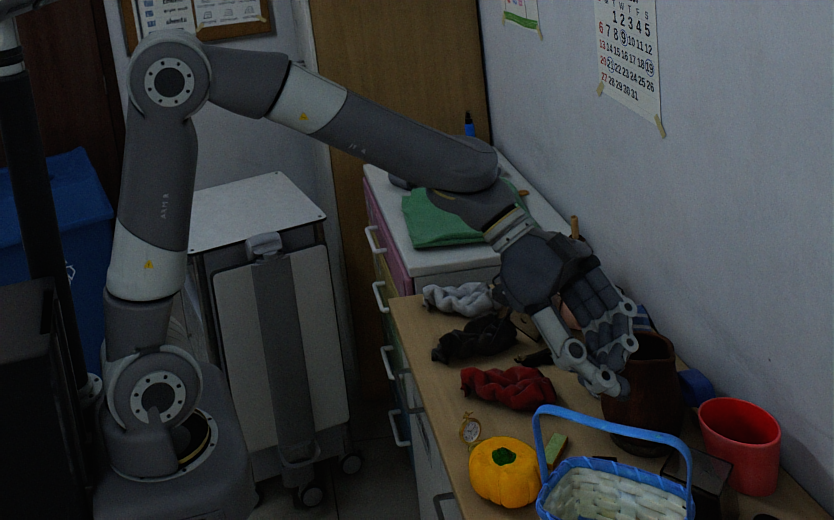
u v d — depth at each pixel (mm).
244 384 2282
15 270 3064
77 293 3154
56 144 3803
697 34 1351
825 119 1050
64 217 3100
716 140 1334
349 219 2775
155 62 937
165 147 956
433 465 1646
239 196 2643
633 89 1623
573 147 2006
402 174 1000
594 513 1168
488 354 1638
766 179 1202
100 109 3775
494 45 2558
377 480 2490
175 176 966
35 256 1127
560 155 2107
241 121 3778
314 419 2355
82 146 3804
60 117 3782
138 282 973
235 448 1022
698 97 1376
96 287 3175
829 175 1057
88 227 3130
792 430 1231
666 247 1569
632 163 1678
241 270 2239
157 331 977
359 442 2675
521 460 1265
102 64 3738
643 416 1279
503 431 1423
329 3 2655
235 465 992
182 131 960
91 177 3136
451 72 2690
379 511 2363
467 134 2600
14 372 907
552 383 1528
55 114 3780
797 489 1214
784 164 1152
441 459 1525
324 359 2340
